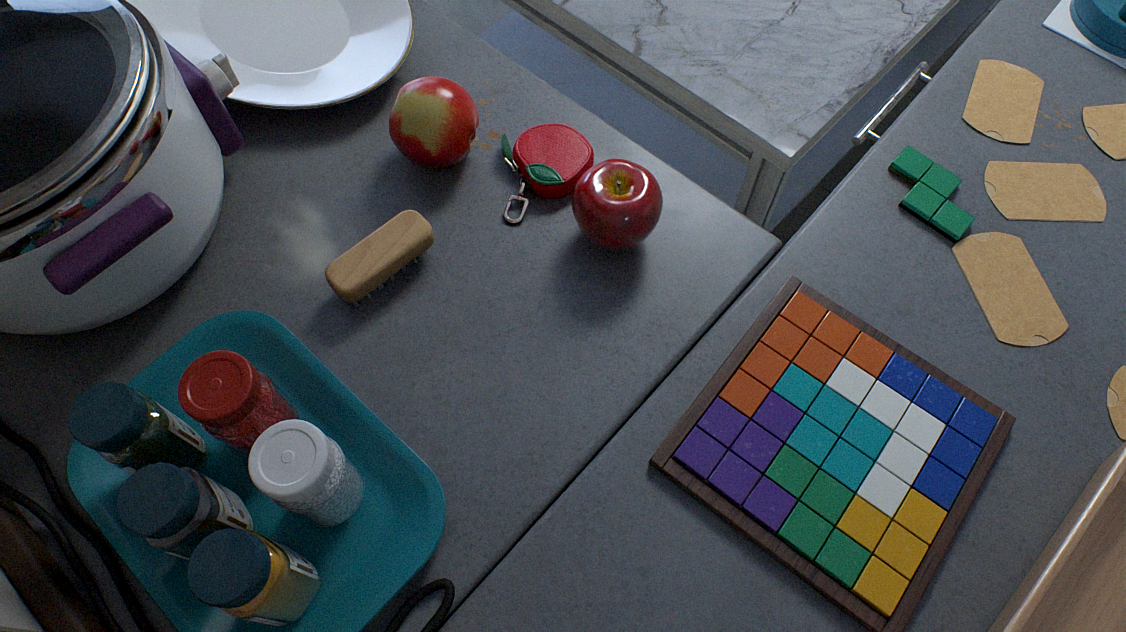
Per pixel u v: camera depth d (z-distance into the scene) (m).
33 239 0.457
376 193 0.655
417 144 0.612
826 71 0.973
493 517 0.520
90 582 0.490
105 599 0.492
